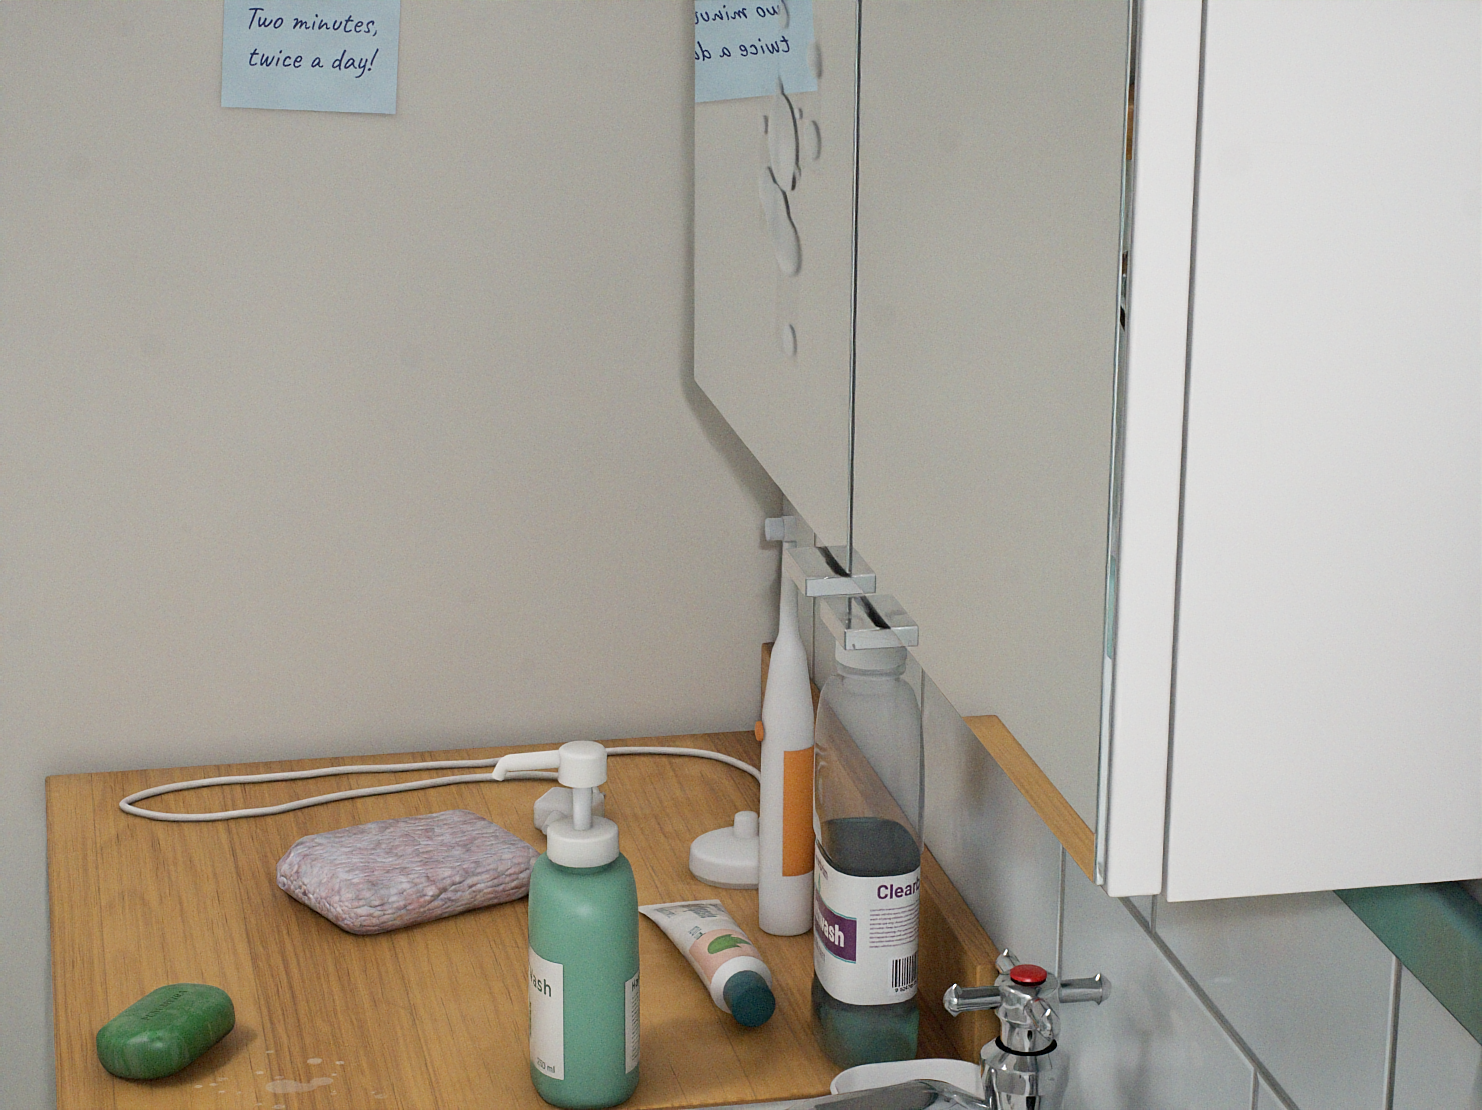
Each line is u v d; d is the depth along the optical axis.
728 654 2.122
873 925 1.636
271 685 2.068
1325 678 0.955
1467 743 0.970
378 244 2.004
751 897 1.868
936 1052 1.682
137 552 2.027
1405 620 0.955
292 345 2.011
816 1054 1.679
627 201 2.026
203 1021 1.657
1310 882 0.973
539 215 2.018
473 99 1.990
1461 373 0.937
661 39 2.003
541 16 1.984
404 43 1.973
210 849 1.930
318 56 1.964
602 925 1.591
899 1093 1.414
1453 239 0.925
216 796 2.009
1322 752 0.961
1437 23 0.906
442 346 2.029
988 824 1.662
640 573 2.095
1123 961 1.460
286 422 2.023
